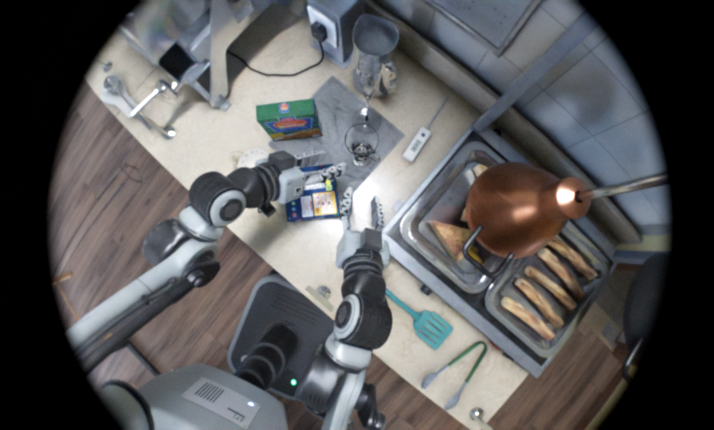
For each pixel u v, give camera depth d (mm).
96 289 1559
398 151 706
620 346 1499
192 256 363
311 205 660
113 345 232
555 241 601
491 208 415
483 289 610
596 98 457
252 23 727
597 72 413
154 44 451
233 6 518
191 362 1537
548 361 620
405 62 718
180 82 581
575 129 558
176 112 713
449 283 631
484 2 461
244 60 720
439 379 675
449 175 624
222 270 1566
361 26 569
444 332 670
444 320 674
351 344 374
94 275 1564
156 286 326
